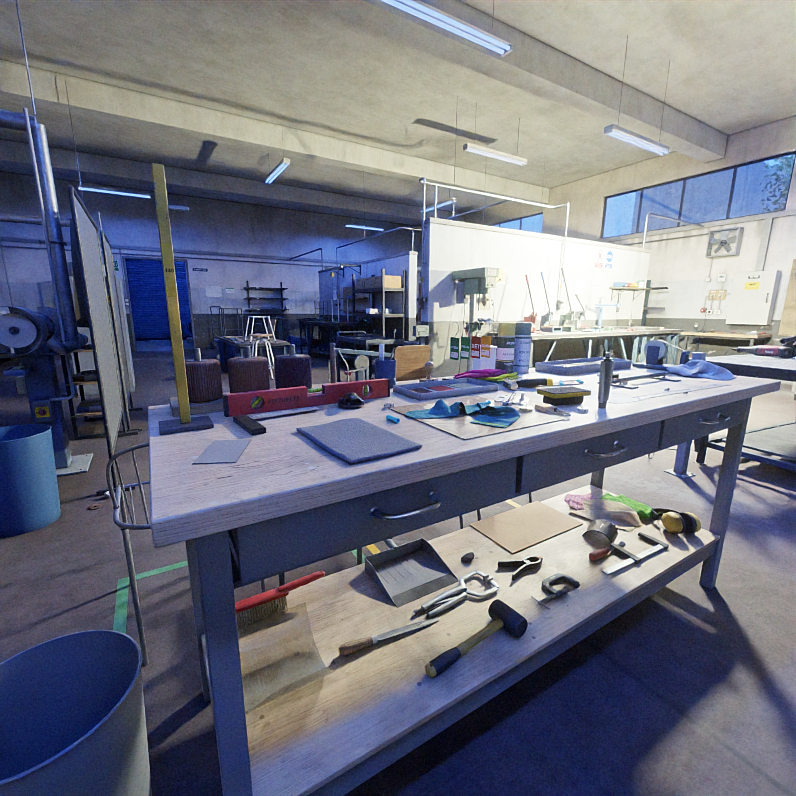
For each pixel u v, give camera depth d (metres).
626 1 3.980
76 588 1.668
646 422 1.039
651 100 5.761
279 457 0.691
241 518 0.538
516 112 6.221
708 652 1.370
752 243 6.859
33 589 1.661
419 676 0.997
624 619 1.515
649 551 1.500
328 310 10.152
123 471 2.869
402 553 1.478
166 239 0.779
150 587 1.676
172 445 0.749
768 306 6.625
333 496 0.604
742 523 2.206
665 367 1.708
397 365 3.769
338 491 0.607
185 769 1.014
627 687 1.241
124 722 0.727
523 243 5.114
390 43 4.625
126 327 5.608
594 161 8.244
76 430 3.540
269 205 11.860
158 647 1.379
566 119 6.441
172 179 8.692
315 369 7.804
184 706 1.175
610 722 1.135
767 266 6.726
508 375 1.427
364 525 0.711
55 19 4.267
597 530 1.584
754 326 6.952
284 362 1.085
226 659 0.626
